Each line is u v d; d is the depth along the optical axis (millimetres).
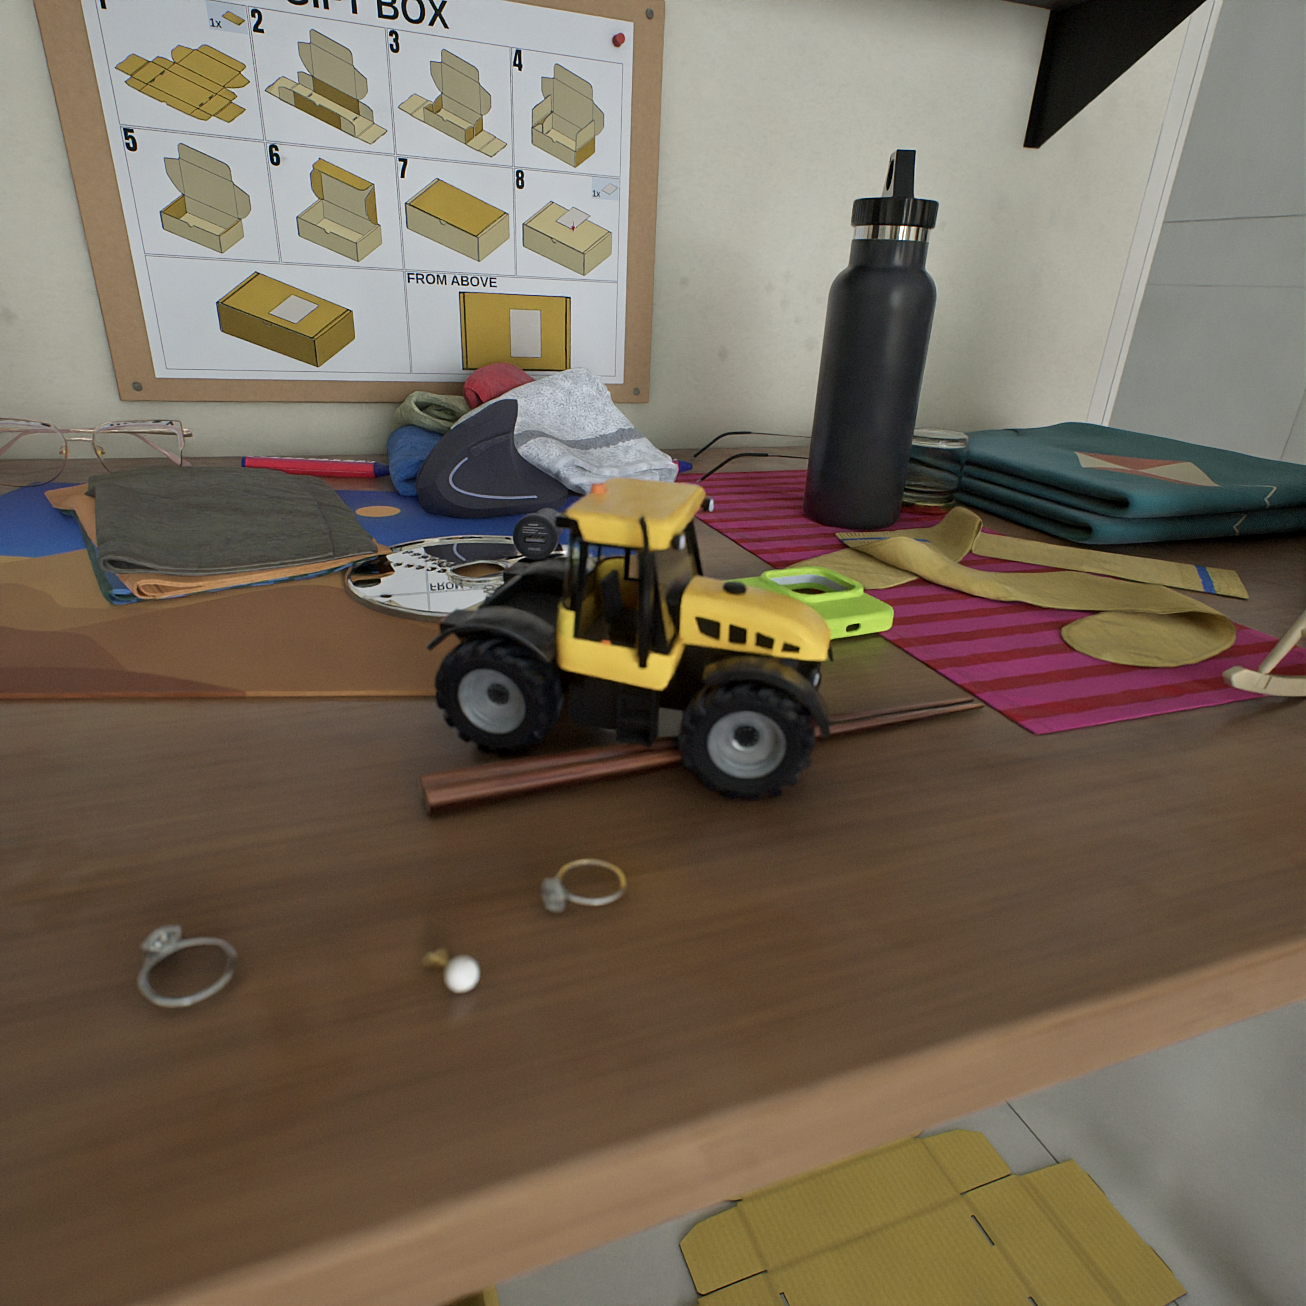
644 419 909
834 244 908
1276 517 657
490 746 310
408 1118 178
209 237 704
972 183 937
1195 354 1790
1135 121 978
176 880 243
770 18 800
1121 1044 228
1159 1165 998
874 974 222
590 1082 188
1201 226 1752
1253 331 1682
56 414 725
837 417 602
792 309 920
